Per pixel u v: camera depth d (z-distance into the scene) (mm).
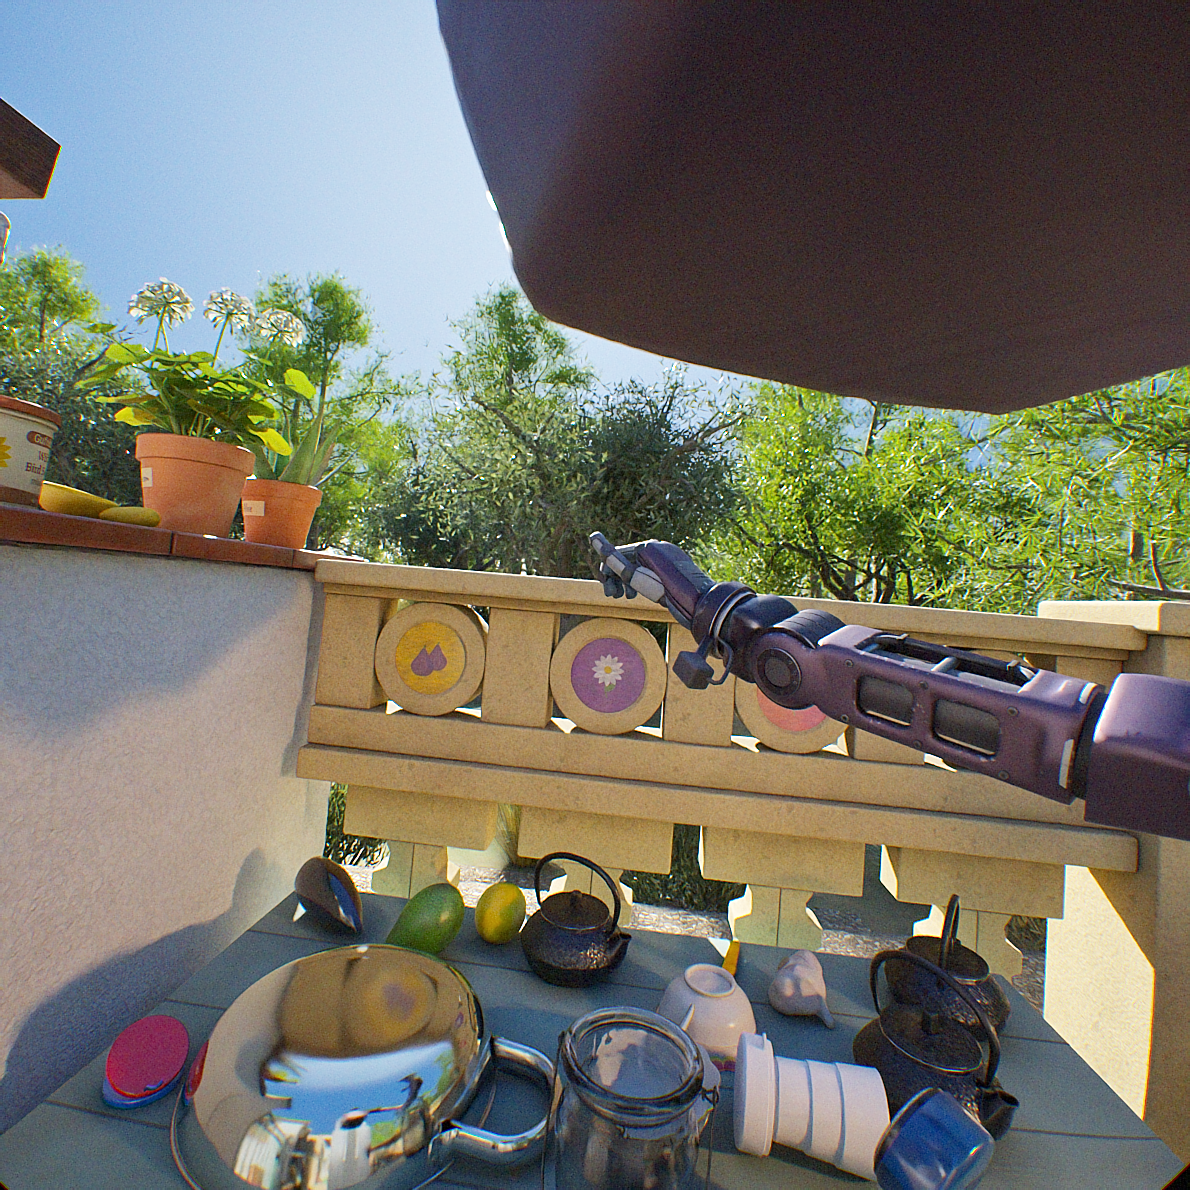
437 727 871
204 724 712
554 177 83
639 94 63
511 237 107
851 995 675
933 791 807
